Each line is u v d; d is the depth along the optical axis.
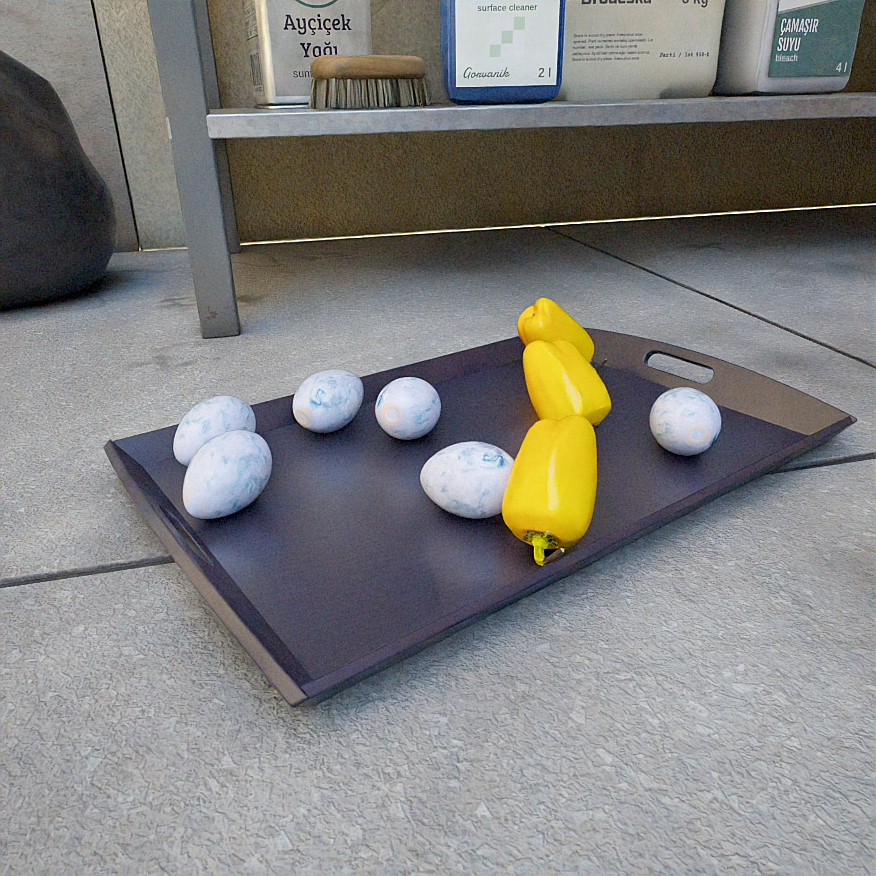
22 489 0.487
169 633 0.352
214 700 0.312
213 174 0.719
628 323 0.804
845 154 1.501
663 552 0.405
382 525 0.427
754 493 0.461
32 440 0.557
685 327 0.786
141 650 0.341
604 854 0.245
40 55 1.111
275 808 0.264
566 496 0.368
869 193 1.552
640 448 0.512
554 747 0.286
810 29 1.069
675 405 0.479
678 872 0.239
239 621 0.314
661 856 0.244
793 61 1.082
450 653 0.335
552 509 0.366
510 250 1.191
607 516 0.431
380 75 0.813
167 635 0.350
